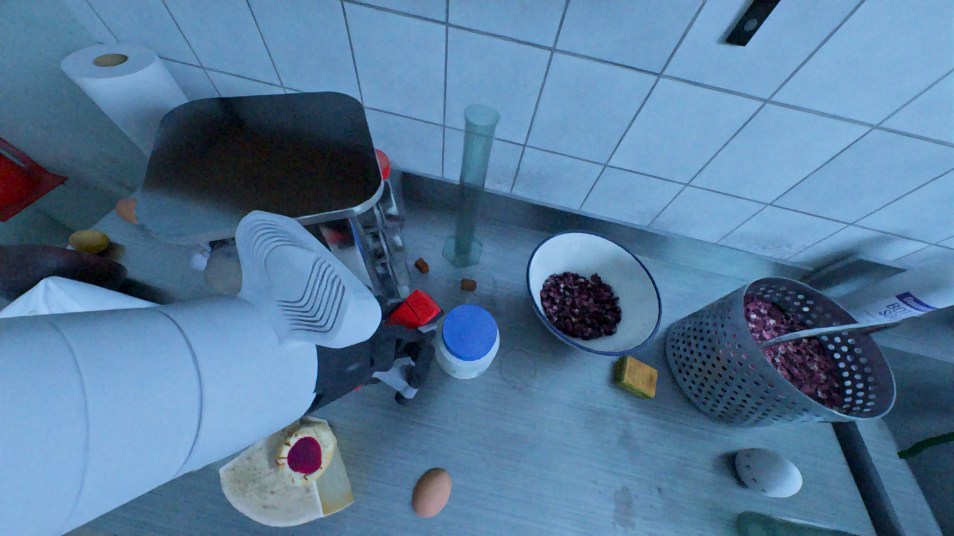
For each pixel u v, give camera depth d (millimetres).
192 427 105
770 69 370
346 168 265
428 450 425
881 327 407
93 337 92
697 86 400
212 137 265
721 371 439
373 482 398
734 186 508
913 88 357
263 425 132
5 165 848
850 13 318
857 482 487
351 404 444
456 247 622
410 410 449
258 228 144
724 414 470
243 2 429
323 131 288
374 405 447
